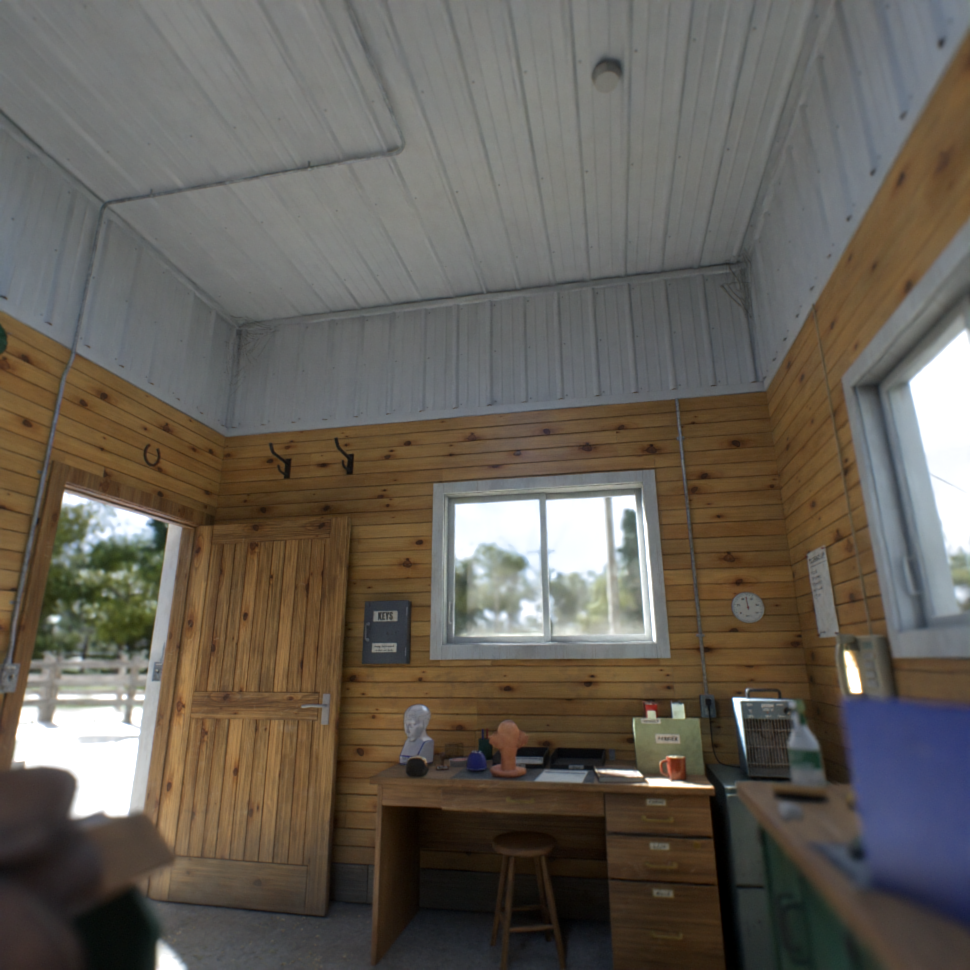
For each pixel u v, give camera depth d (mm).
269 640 3588
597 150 2986
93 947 1048
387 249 3699
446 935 2898
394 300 4227
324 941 2845
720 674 3226
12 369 2744
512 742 2753
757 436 3528
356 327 4290
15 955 771
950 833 885
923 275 1799
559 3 2313
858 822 1400
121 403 3355
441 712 3459
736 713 2880
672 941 2407
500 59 2529
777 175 3068
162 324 3680
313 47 2474
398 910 2903
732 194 3277
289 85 2637
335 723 3354
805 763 1759
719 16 2365
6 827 865
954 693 1773
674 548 3449
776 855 1628
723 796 2623
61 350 3001
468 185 3202
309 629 3548
